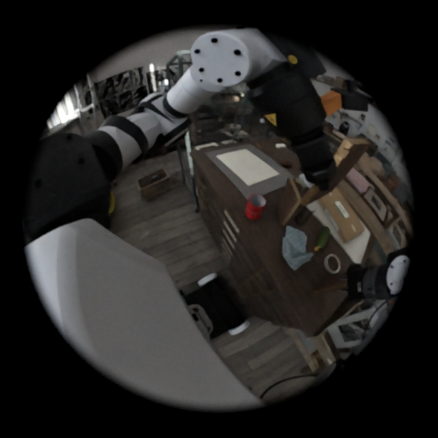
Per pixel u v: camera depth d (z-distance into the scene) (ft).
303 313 1.256
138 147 0.622
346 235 1.767
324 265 1.603
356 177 2.985
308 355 2.102
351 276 0.776
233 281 4.230
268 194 2.400
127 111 10.263
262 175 2.687
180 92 0.517
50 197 0.165
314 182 0.537
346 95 0.216
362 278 0.635
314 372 1.602
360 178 3.003
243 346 2.949
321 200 2.223
